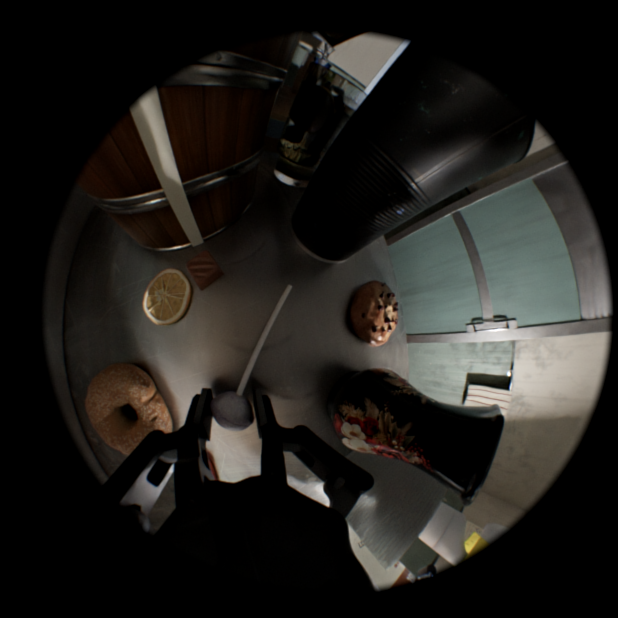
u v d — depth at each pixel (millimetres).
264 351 118
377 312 163
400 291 1116
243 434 90
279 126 118
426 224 782
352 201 80
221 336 100
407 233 942
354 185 69
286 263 139
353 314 160
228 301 107
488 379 503
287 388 122
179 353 77
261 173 132
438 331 845
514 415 277
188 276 88
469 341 630
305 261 151
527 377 271
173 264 80
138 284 58
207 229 87
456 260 666
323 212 99
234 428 64
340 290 170
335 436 137
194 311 90
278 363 122
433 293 858
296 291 141
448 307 767
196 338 88
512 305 380
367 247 211
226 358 99
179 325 81
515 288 355
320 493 106
